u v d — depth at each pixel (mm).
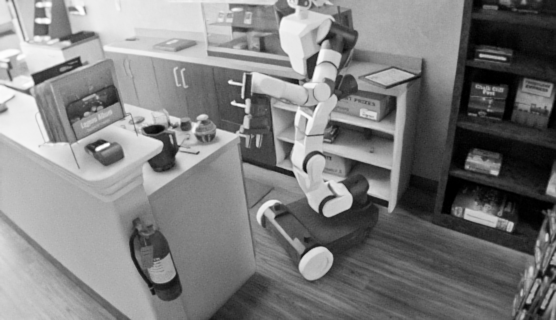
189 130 1996
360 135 2947
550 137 1966
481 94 2147
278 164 3150
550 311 1011
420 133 2735
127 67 3697
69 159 1398
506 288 2083
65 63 1398
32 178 1843
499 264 2237
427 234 2518
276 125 3002
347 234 2340
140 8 3809
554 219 1013
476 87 2142
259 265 2412
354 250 2457
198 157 1760
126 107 2333
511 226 2284
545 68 1845
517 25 2040
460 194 2537
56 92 1203
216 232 1958
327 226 2413
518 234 2292
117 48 3645
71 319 2122
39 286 2345
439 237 2484
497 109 2141
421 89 2578
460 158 2456
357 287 2208
